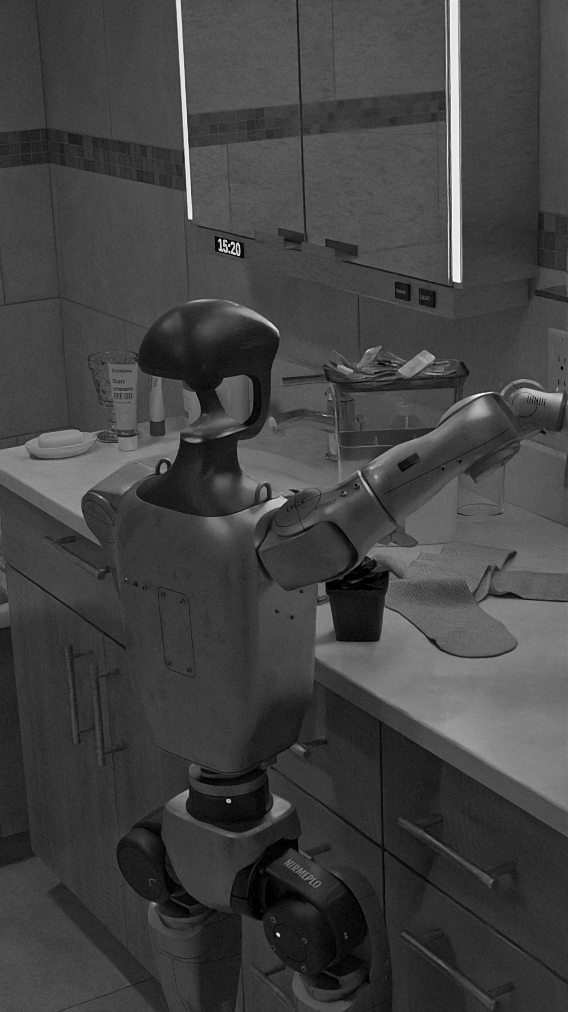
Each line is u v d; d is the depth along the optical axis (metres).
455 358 2.648
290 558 1.696
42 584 2.852
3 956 3.022
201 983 2.052
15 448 2.951
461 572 2.225
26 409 3.952
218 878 1.859
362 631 2.077
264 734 1.800
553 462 2.451
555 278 2.406
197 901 2.027
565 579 2.245
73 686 2.713
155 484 1.780
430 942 1.990
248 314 1.732
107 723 2.722
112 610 2.616
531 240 2.409
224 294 3.247
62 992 2.911
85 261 3.765
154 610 1.798
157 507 1.767
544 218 2.402
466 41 2.272
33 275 3.880
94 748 2.792
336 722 2.082
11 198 3.808
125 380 2.878
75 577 2.720
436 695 1.929
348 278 2.612
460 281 2.367
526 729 1.838
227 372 1.700
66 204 3.794
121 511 1.811
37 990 2.919
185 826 1.881
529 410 1.810
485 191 2.347
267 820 1.865
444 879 1.937
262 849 1.854
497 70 2.308
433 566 2.236
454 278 2.375
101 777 2.790
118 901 2.833
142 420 3.669
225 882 1.858
